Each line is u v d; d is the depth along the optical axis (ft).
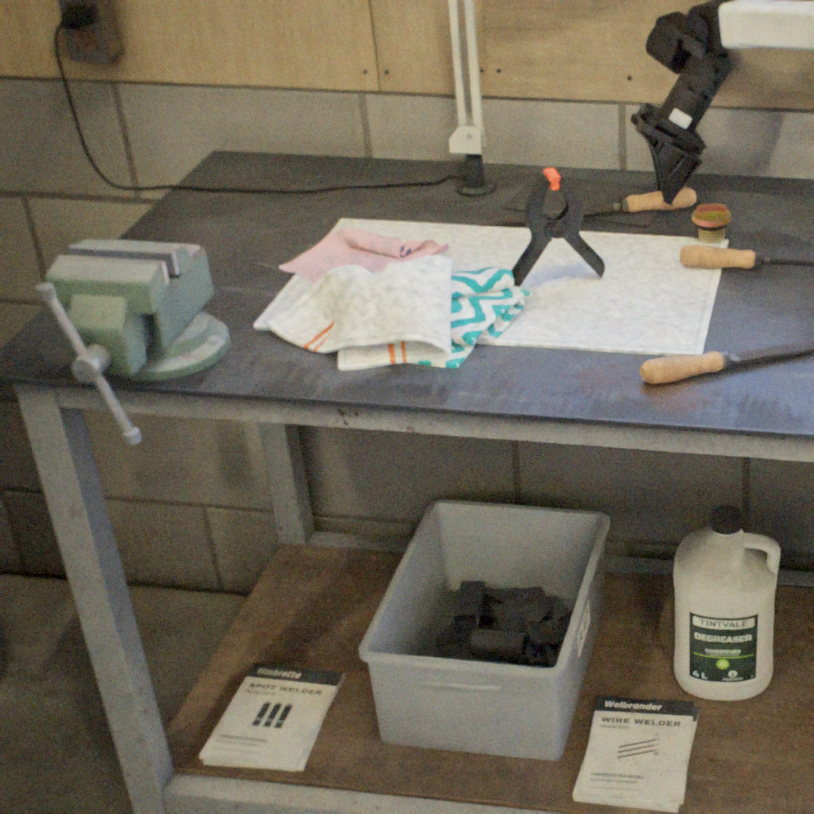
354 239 6.589
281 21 7.316
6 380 5.745
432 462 8.620
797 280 6.364
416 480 8.707
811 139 7.230
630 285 6.309
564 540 8.020
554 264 6.488
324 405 5.584
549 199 7.093
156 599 9.363
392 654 6.974
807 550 8.555
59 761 8.174
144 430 8.811
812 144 7.243
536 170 7.426
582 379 5.676
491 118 7.425
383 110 7.489
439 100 7.415
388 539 8.755
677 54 6.716
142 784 7.041
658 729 7.308
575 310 6.122
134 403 5.851
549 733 7.102
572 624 7.143
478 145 7.070
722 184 7.250
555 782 7.089
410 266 5.886
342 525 8.973
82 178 7.961
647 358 5.808
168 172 7.861
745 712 7.479
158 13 7.391
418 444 8.566
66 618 9.215
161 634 9.075
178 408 5.832
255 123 7.632
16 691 8.657
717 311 6.132
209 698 7.612
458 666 6.907
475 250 6.617
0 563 9.570
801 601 8.219
